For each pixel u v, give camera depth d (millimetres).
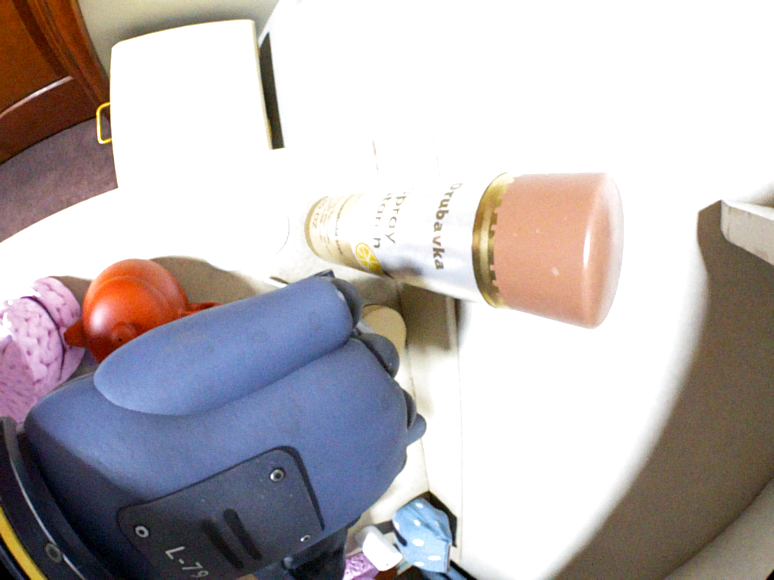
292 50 407
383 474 71
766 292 67
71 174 560
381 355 79
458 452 342
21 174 402
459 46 188
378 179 302
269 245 245
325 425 57
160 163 368
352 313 75
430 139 239
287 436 51
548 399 223
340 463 58
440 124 234
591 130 140
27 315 80
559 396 212
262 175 233
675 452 123
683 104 87
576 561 210
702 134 84
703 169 91
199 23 373
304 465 52
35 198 469
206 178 205
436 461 391
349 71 307
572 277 83
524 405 247
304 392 58
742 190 72
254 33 422
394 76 255
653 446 140
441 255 129
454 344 295
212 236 214
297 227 259
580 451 201
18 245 102
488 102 191
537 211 93
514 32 150
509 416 267
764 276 67
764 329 68
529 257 95
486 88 187
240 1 358
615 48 105
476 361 287
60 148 505
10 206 388
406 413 82
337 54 314
